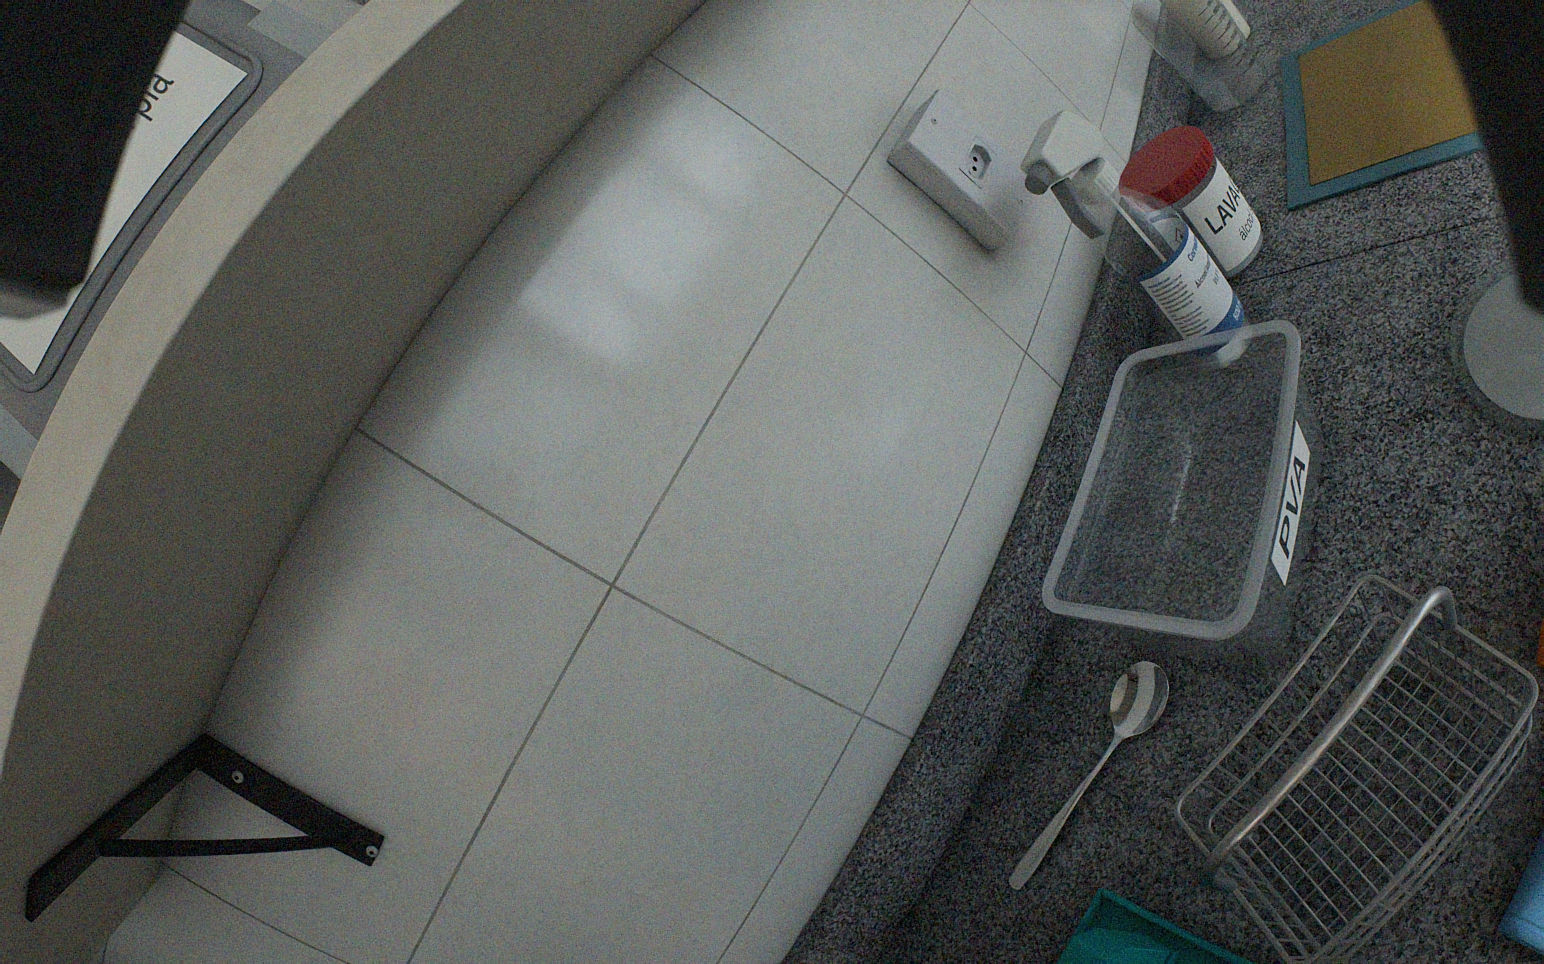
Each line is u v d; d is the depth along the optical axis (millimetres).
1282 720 260
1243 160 492
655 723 366
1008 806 396
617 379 368
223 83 144
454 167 228
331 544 304
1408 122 298
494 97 216
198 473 161
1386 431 271
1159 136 452
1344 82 376
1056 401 499
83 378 105
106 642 135
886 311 438
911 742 432
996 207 442
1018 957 309
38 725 103
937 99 429
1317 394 332
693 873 369
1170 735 321
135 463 122
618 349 369
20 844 95
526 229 350
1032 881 340
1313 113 408
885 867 396
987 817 405
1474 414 215
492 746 330
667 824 365
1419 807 165
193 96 140
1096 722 375
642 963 352
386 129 159
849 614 417
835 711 410
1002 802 402
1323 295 353
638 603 366
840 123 434
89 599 119
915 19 473
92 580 118
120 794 170
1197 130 404
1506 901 101
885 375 435
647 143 379
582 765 349
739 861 381
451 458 331
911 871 404
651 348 376
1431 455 236
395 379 321
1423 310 266
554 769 342
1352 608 252
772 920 387
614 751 356
